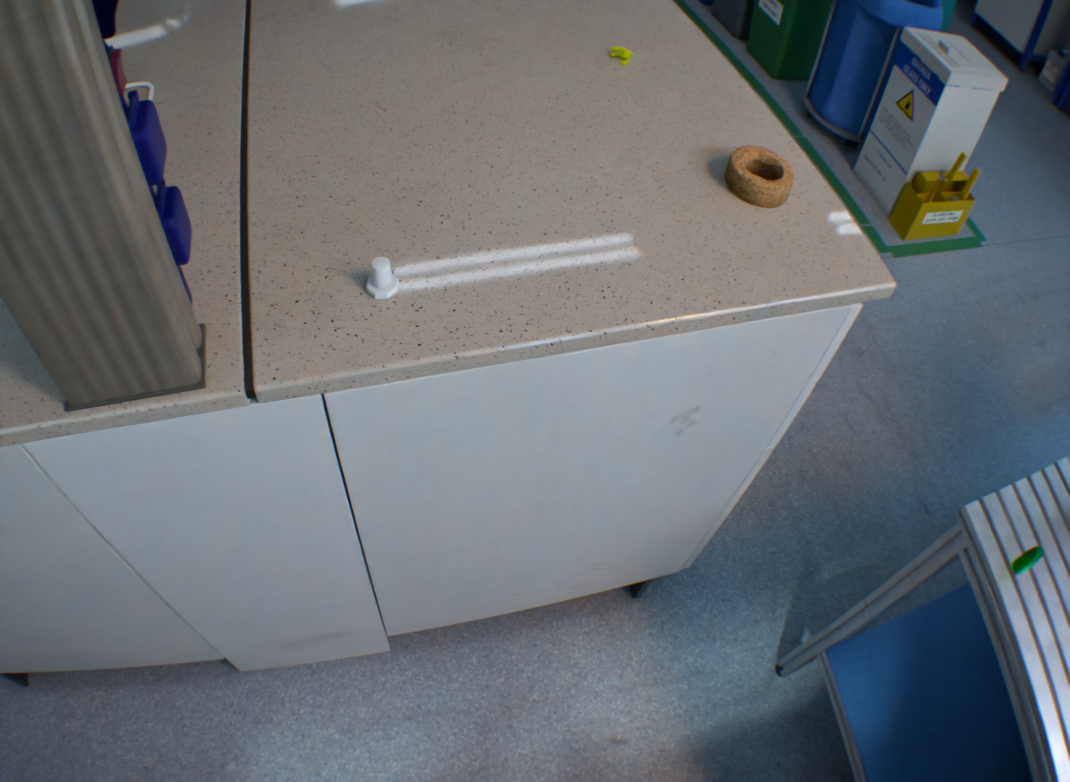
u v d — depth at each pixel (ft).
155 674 4.300
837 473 5.131
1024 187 7.486
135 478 2.304
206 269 2.322
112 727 4.057
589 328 2.167
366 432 2.341
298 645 4.041
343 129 2.750
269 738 4.092
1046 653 2.018
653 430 2.738
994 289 6.321
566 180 2.562
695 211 2.478
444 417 2.362
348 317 2.196
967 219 6.971
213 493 2.472
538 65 3.031
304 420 2.227
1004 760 3.013
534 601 4.158
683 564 4.267
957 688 3.361
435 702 4.256
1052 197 7.429
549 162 2.622
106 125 1.361
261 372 2.080
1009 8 9.332
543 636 4.504
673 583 4.687
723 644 4.412
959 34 10.257
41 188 1.395
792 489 5.069
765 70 8.514
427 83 2.938
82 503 2.369
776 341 2.420
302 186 2.552
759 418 2.875
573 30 3.239
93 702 4.147
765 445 3.113
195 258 2.353
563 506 3.121
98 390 1.963
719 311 2.211
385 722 4.177
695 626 4.499
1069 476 2.480
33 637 3.381
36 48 1.138
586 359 2.263
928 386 5.593
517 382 2.286
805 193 2.563
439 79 2.957
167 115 2.867
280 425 2.223
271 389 2.063
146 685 4.250
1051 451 5.130
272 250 2.365
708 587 4.657
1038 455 5.116
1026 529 2.352
